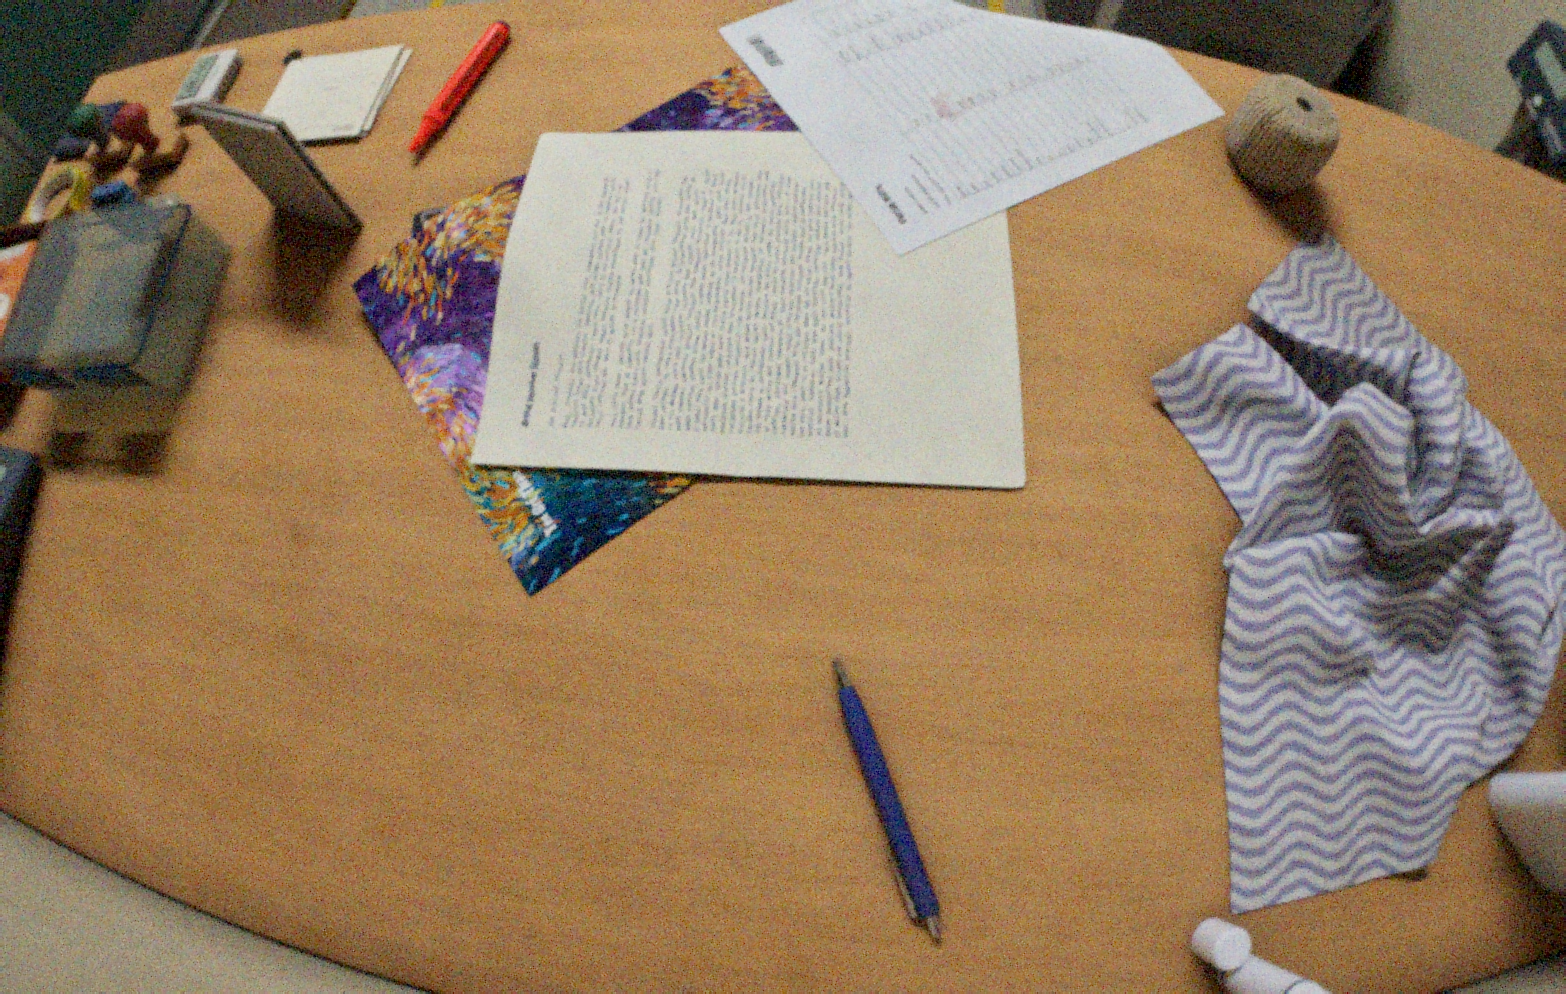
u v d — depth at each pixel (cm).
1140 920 31.6
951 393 39.1
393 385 39.7
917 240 41.5
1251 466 37.7
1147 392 39.1
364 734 34.4
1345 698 34.1
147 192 45.0
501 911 32.1
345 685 35.1
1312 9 92.7
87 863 31.3
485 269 39.8
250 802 33.2
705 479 38.0
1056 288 40.9
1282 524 35.5
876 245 41.4
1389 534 32.9
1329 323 40.3
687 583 36.5
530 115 44.9
